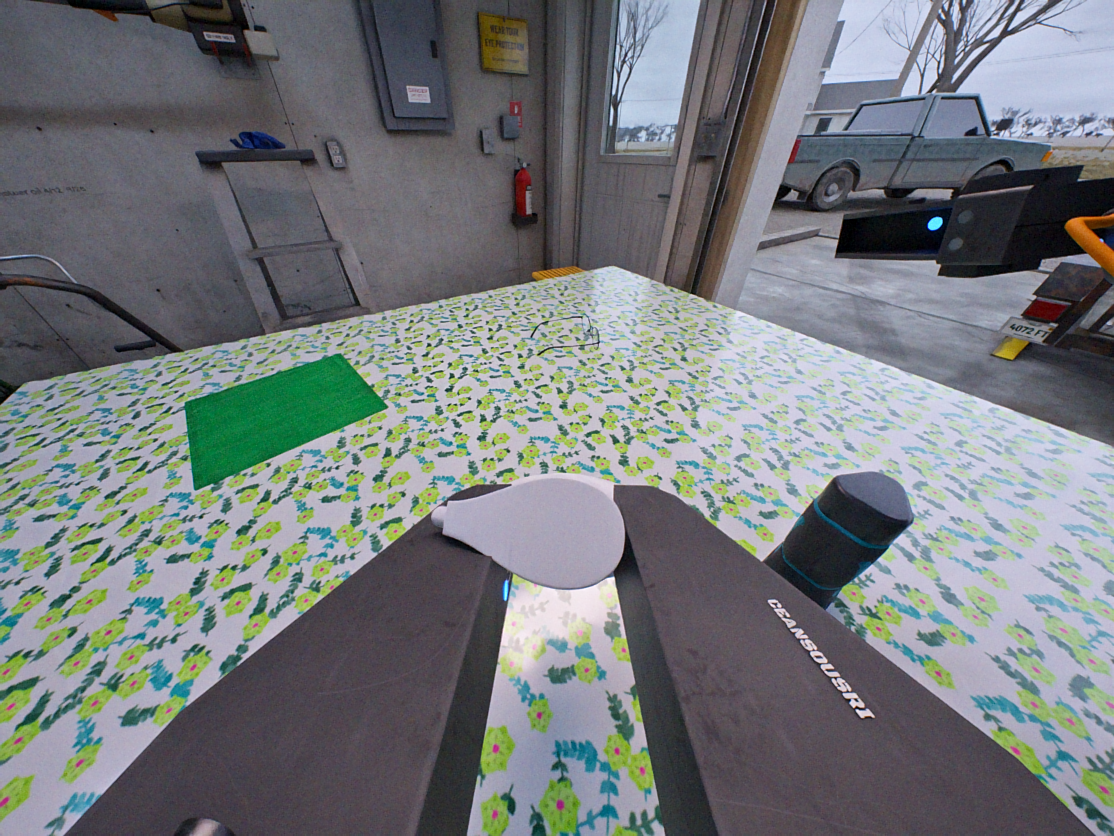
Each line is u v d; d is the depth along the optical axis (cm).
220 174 127.6
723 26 127.6
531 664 29.0
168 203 155.3
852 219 20.9
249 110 154.3
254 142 126.5
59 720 26.4
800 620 5.2
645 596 5.8
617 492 8.9
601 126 206.5
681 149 153.7
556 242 252.1
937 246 17.5
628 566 7.3
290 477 45.6
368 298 163.2
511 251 255.7
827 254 448.8
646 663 5.8
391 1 152.5
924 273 381.6
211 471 46.5
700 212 157.4
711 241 153.7
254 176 165.5
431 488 44.0
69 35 123.3
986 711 26.4
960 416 54.7
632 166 198.4
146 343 93.0
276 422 54.6
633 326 82.4
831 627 5.1
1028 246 12.9
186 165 152.6
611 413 56.0
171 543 38.2
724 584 5.9
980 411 55.7
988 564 35.6
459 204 220.4
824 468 46.2
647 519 7.8
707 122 138.8
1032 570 35.1
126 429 53.7
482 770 24.1
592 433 52.1
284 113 160.4
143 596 33.7
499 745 25.1
